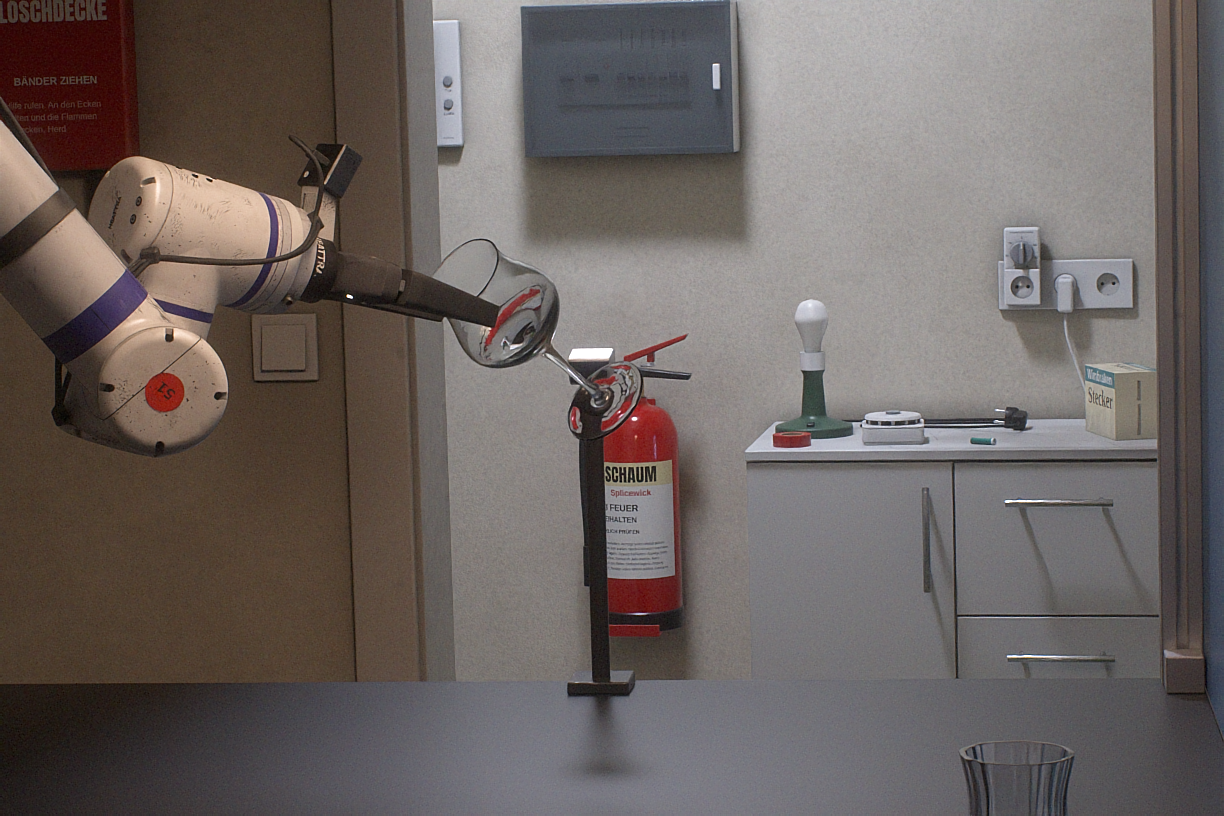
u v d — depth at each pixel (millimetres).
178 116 3794
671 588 5404
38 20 3770
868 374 5443
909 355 5427
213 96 3784
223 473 3832
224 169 3791
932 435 5200
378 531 3789
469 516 5594
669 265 5483
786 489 5071
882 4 5371
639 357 5399
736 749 2796
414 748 2838
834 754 2765
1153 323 5348
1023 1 5329
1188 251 2973
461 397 5573
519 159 5510
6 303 3858
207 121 3789
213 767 2784
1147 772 2663
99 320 2406
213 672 3862
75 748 2879
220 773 2759
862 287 5428
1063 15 5320
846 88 5397
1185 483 3006
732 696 3027
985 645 5041
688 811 2572
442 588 3897
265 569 3836
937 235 5396
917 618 5056
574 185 5497
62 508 3873
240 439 3824
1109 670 5011
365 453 3782
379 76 3729
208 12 3774
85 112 3772
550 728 2906
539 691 3078
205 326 2574
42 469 3872
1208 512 2923
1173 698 2960
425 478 3814
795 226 5437
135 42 3794
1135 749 2751
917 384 5430
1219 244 2734
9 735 2944
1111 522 4985
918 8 5361
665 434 5374
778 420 5479
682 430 5510
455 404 5577
